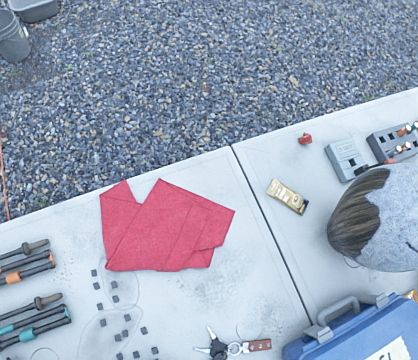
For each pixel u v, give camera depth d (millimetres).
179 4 1921
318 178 672
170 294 539
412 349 424
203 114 1577
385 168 430
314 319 548
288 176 664
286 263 592
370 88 1846
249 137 1551
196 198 614
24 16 1630
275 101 1675
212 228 592
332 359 407
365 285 586
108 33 1738
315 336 447
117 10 1828
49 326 466
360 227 425
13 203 1265
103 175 1384
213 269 566
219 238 583
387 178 405
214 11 1928
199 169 643
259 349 506
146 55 1697
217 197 624
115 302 515
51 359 462
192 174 637
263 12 1987
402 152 698
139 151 1448
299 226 621
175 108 1572
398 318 442
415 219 352
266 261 584
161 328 512
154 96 1575
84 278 528
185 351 501
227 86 1668
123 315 512
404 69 2000
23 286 504
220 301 544
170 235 567
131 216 579
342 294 574
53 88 1537
